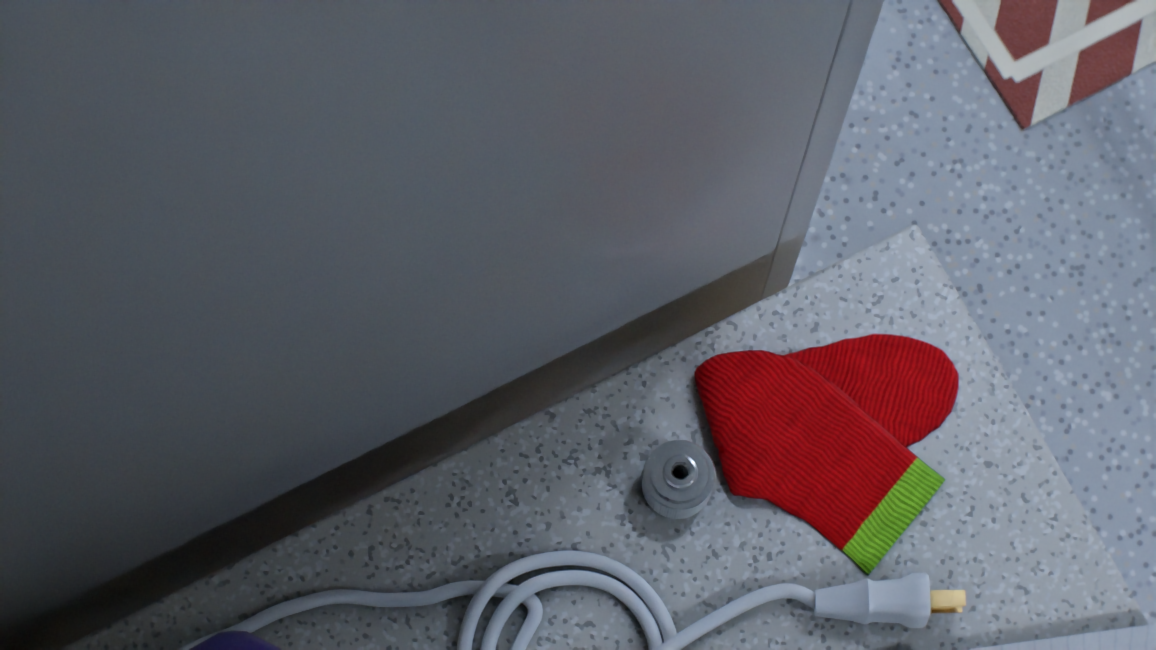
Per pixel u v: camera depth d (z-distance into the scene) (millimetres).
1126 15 2000
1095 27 1996
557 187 796
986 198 1949
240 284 727
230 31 559
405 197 730
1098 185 1954
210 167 630
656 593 946
